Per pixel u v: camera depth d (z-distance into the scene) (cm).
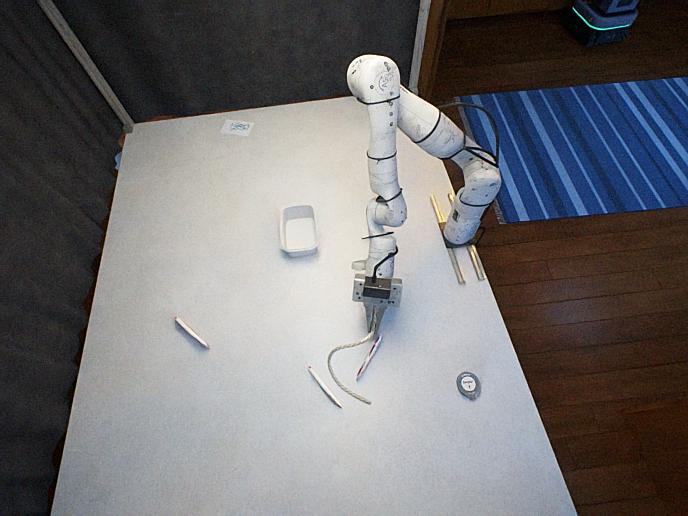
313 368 106.6
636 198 240.8
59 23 119.8
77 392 105.1
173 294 119.3
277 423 99.7
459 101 291.6
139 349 110.7
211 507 90.8
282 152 148.8
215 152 149.9
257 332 112.3
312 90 160.1
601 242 225.9
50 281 106.0
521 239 228.5
